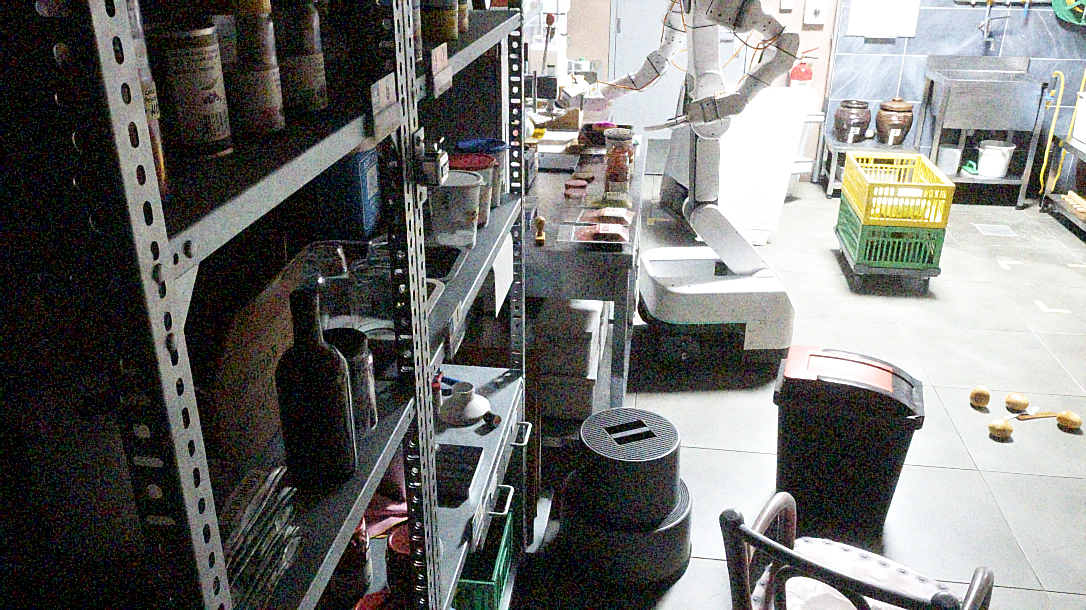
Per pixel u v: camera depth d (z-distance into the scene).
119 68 0.518
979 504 2.888
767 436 3.256
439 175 1.151
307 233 1.849
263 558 0.834
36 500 0.833
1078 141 5.381
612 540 2.448
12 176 0.723
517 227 2.158
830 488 2.755
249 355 1.045
